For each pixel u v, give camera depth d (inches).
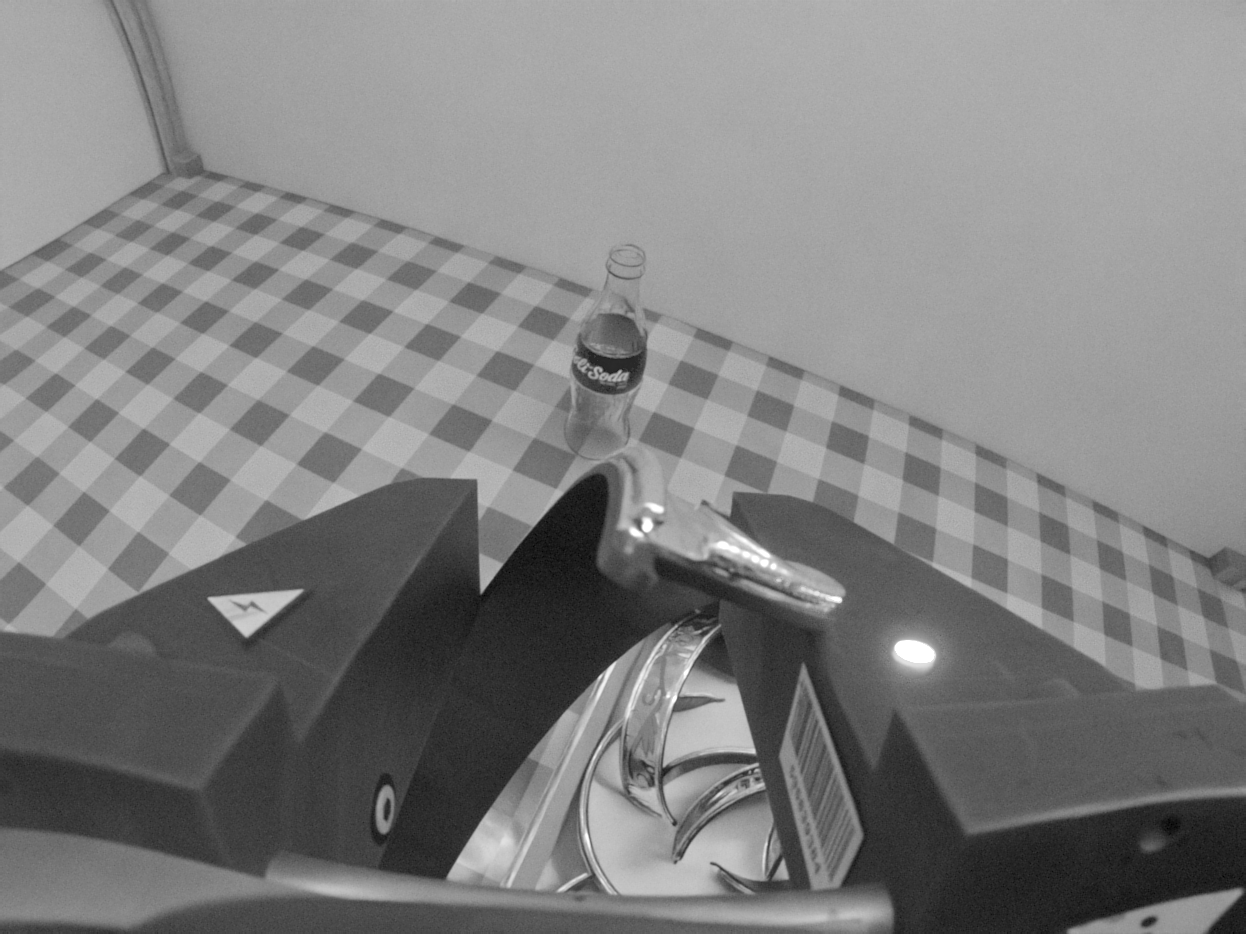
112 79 22.23
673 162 20.02
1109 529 21.72
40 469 16.02
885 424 22.96
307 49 20.89
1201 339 16.41
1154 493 21.01
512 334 22.73
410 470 18.52
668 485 19.67
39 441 16.61
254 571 2.85
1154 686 17.54
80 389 18.15
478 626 4.83
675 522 2.03
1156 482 20.65
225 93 23.60
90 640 2.07
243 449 17.95
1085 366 19.05
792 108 17.33
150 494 16.39
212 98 24.01
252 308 21.71
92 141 22.61
